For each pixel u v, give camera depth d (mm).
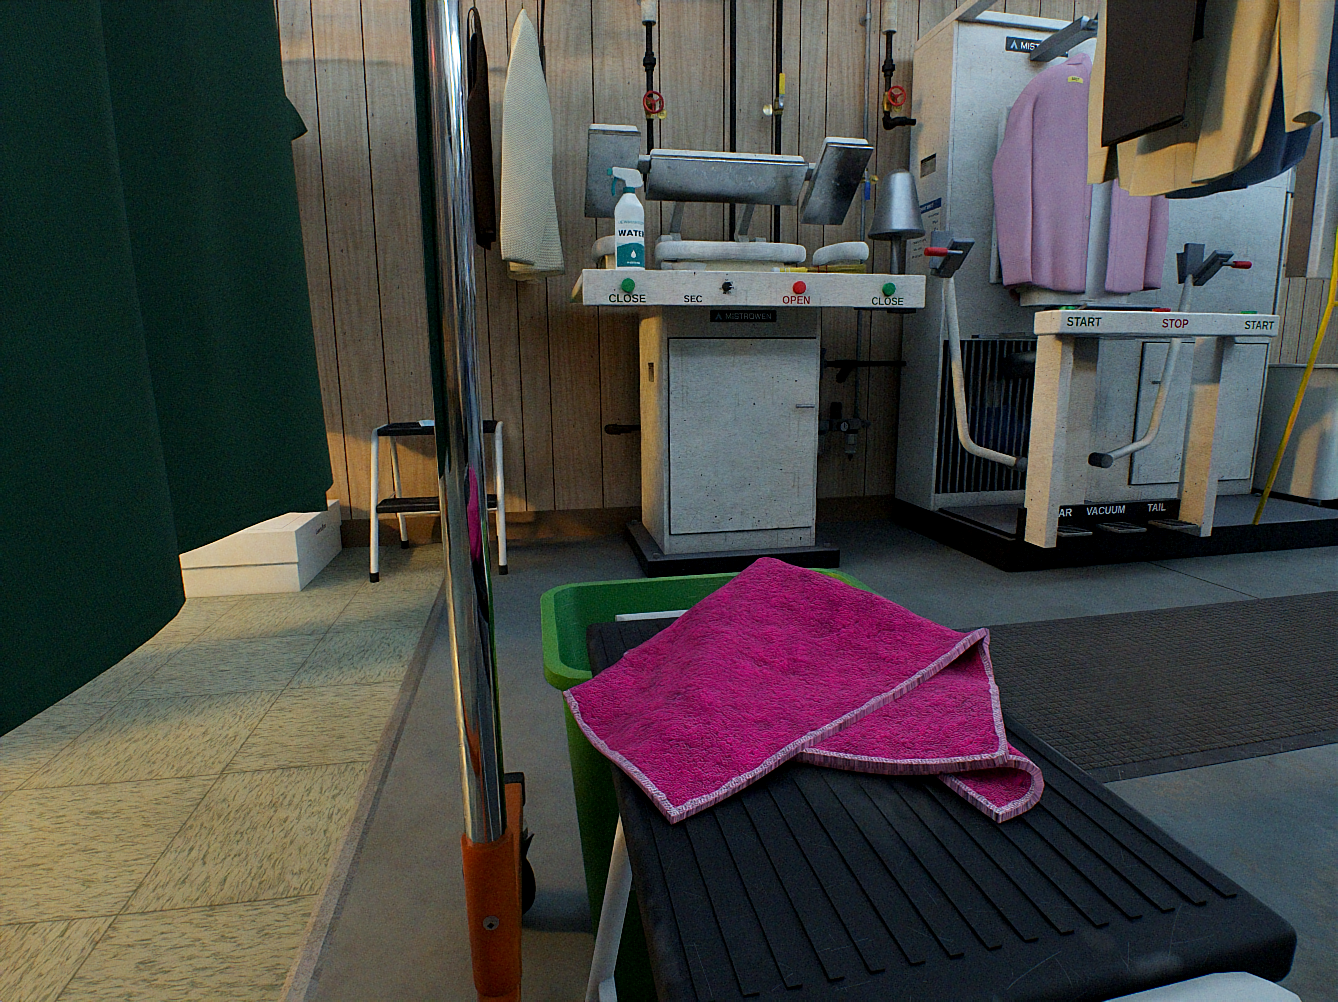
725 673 379
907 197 2251
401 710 1298
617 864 551
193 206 410
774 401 2096
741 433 2095
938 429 2471
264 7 486
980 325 2429
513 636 1661
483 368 2463
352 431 2419
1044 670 1430
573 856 912
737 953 227
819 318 2090
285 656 1548
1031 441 2041
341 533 2470
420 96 412
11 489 255
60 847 914
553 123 2359
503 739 1202
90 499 286
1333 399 2550
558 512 2601
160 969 726
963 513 2406
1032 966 220
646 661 416
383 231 2322
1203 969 222
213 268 437
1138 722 1214
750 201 2216
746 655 397
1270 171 1279
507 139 1780
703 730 339
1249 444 2724
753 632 418
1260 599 1835
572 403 2543
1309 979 693
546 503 2591
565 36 2316
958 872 263
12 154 249
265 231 494
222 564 1939
